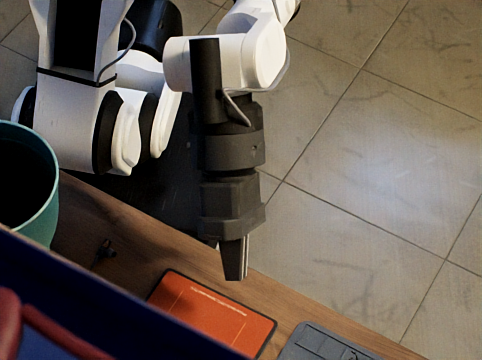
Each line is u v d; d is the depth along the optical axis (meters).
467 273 2.283
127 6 1.674
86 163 1.743
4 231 0.555
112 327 0.555
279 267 2.278
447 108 2.557
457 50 2.672
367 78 2.607
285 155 2.458
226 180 1.230
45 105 1.718
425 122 2.529
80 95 1.707
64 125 1.719
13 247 0.562
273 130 2.501
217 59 1.179
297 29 2.699
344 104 2.555
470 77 2.619
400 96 2.575
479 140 2.501
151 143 2.084
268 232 2.330
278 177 2.420
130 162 1.813
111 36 1.723
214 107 1.183
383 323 2.204
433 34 2.703
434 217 2.367
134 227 1.431
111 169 1.854
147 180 2.195
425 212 2.375
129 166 1.845
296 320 1.354
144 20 2.205
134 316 0.545
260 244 2.311
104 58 1.701
